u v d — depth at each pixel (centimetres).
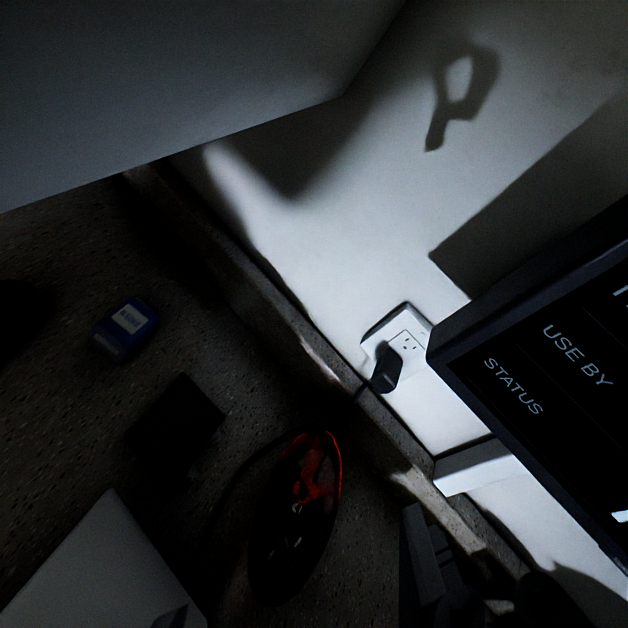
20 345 23.7
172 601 15.9
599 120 18.2
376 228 26.3
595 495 15.4
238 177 31.6
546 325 14.4
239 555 22.8
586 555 25.7
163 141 10.5
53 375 23.6
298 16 11.8
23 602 13.5
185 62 8.8
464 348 16.6
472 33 19.8
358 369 31.3
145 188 35.1
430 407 28.7
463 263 23.8
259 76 12.5
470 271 23.8
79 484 21.0
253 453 27.0
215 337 31.3
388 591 25.9
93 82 7.0
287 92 15.7
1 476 19.6
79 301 27.3
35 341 24.3
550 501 25.8
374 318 28.8
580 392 14.5
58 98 6.6
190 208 33.2
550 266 14.6
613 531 15.6
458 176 22.4
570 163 19.3
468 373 16.8
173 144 11.1
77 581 14.5
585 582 26.4
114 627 14.3
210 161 32.8
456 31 20.1
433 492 28.1
